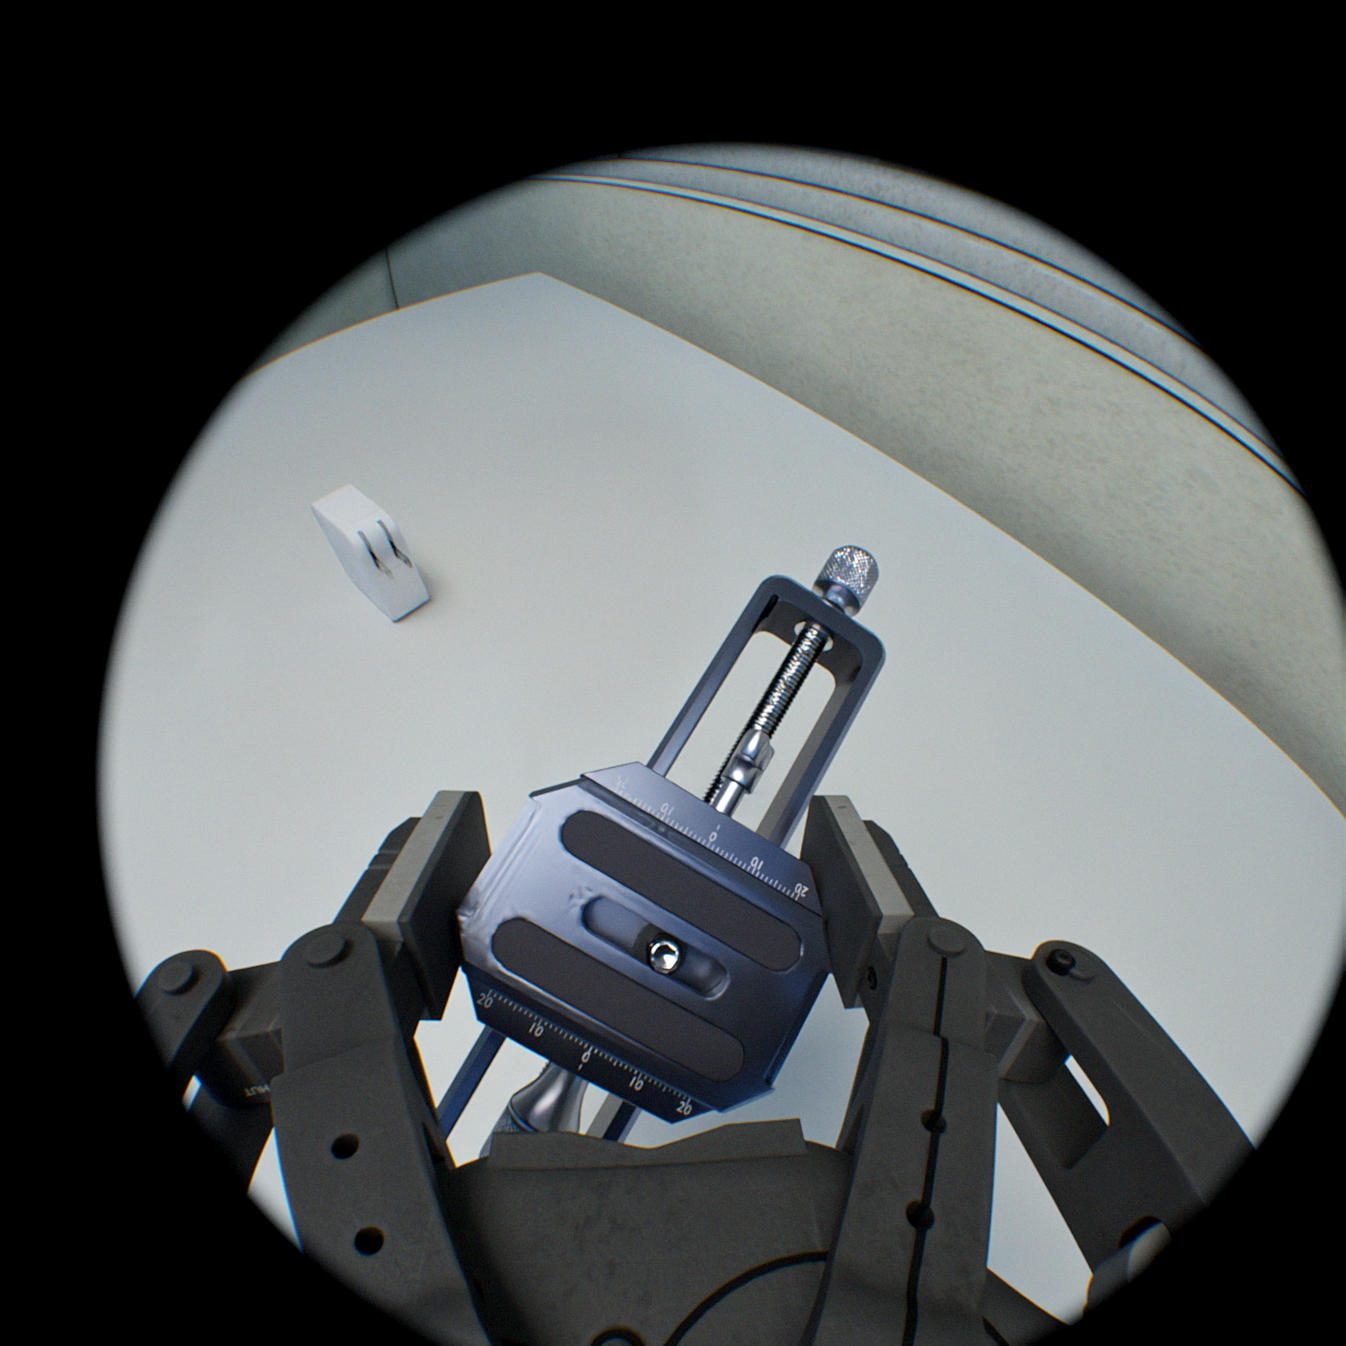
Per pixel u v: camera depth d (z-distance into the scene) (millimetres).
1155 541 405
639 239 652
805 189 482
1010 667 378
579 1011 90
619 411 526
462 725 325
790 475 481
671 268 644
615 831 95
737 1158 51
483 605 376
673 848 97
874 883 88
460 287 1161
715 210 537
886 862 100
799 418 539
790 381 611
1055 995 70
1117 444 388
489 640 360
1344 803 363
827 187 491
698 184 564
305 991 59
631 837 96
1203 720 369
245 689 329
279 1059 61
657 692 346
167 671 333
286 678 335
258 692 328
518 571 396
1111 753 346
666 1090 95
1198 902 296
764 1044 96
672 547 419
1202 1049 253
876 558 428
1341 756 352
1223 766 349
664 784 103
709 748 328
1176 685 384
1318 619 327
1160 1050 62
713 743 330
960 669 374
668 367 586
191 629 354
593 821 95
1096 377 371
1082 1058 64
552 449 483
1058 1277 200
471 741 319
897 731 343
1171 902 295
